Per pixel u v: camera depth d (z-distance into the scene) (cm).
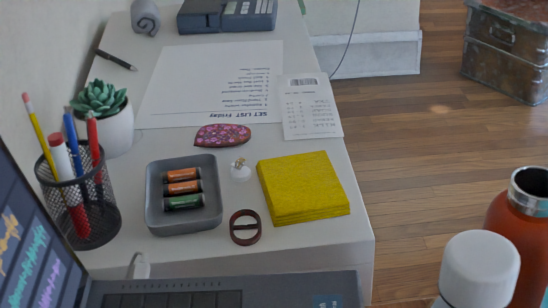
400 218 190.5
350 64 256.3
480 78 256.4
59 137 60.4
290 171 76.4
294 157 78.6
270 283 48.7
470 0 239.7
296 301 47.3
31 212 41.6
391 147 219.8
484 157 215.4
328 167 77.0
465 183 203.9
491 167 210.8
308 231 70.3
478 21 243.3
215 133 83.2
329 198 72.3
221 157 81.5
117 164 80.5
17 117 70.4
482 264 33.0
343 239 69.3
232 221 70.9
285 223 70.9
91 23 112.8
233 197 75.0
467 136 225.6
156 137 85.4
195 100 92.9
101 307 46.5
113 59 103.2
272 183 74.5
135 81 98.4
